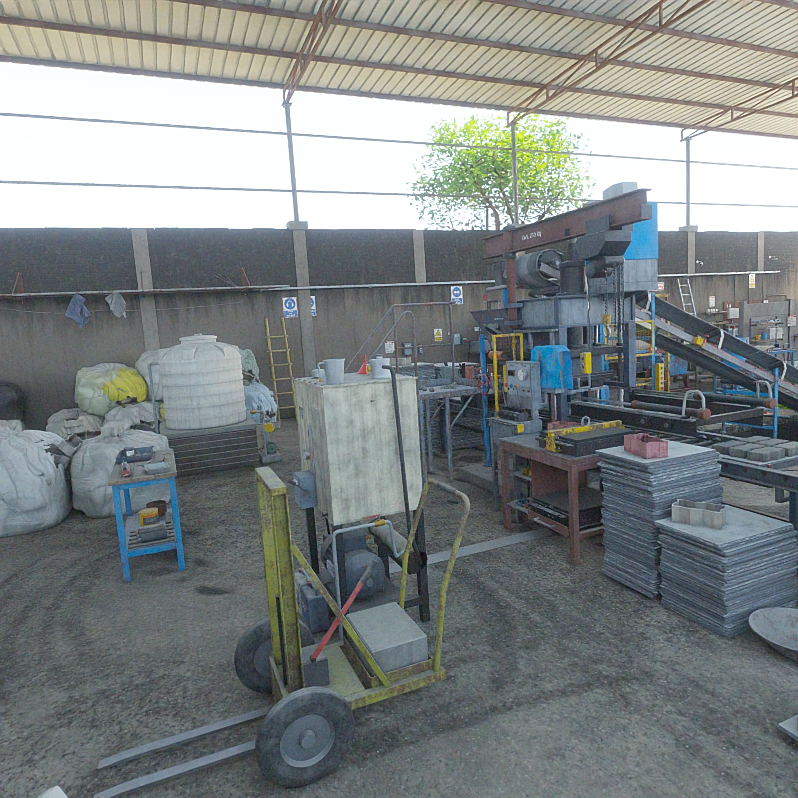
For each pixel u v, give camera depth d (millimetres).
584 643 3198
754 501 5314
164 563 4735
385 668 2589
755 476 3763
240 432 7942
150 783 2297
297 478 3512
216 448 7837
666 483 3569
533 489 4673
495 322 6090
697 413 4039
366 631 2724
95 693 3026
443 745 2494
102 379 9770
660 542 3495
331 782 2329
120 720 2796
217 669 3174
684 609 3403
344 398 3200
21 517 5666
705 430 8598
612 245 4342
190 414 7765
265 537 2682
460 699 2790
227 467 7917
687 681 2816
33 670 3280
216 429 7785
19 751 2625
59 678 3184
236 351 8235
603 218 4360
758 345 12357
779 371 7991
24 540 5529
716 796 2146
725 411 4652
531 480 4668
